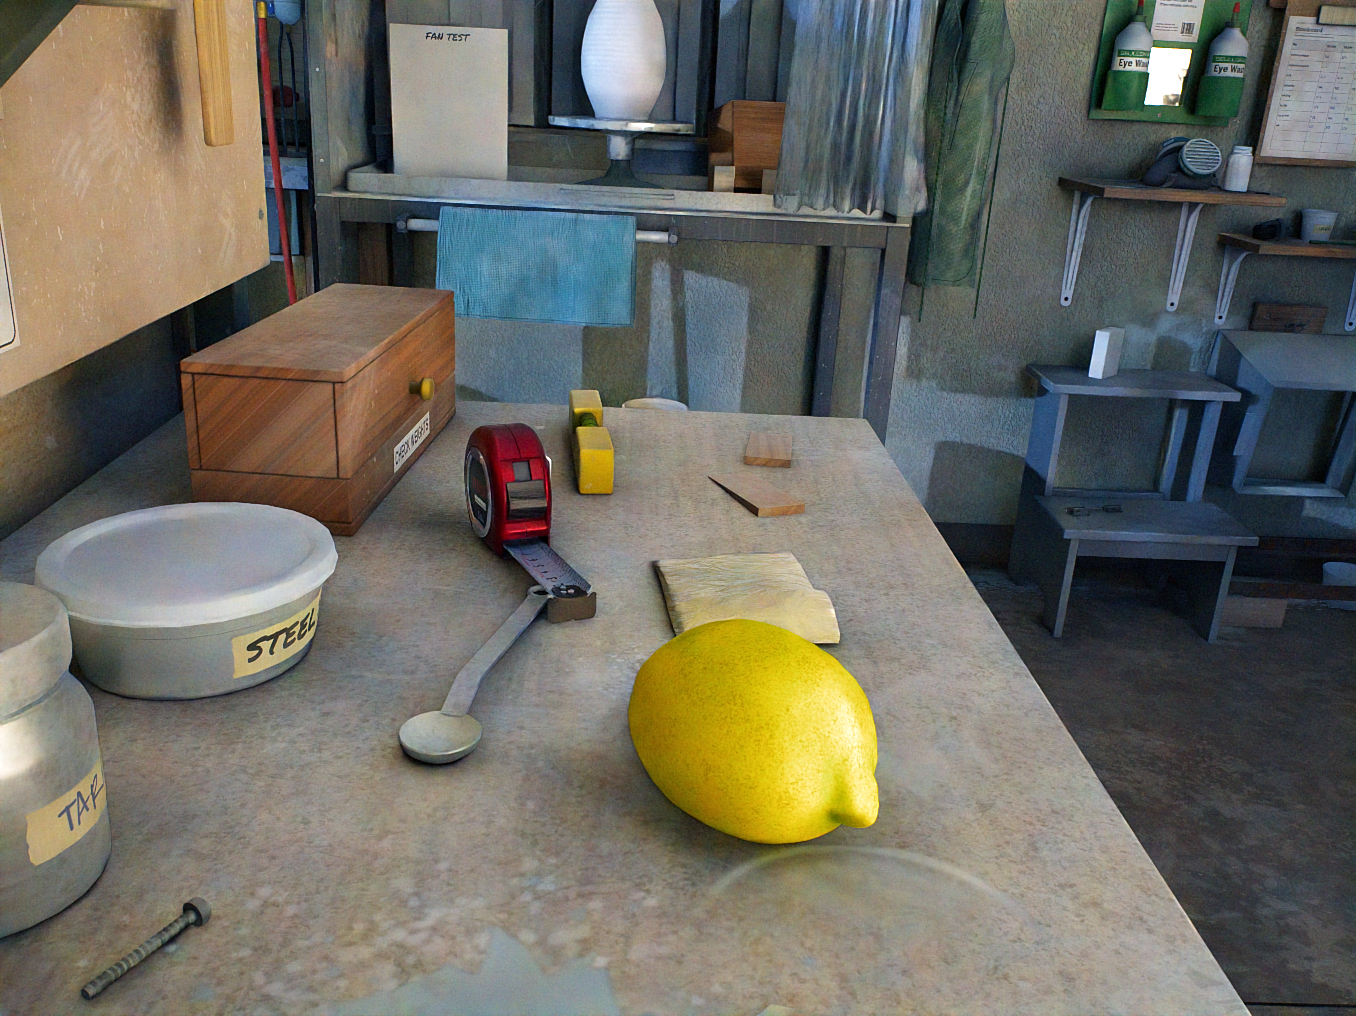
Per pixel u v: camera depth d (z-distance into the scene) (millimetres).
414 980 340
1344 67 2387
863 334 2614
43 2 406
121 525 532
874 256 2555
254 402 629
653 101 1983
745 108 2014
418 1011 329
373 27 2185
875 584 632
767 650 394
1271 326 2613
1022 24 2400
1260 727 2134
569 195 1903
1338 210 2548
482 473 634
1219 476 2624
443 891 378
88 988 323
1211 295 2605
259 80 2383
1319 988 1503
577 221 1830
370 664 518
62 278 572
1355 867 1750
